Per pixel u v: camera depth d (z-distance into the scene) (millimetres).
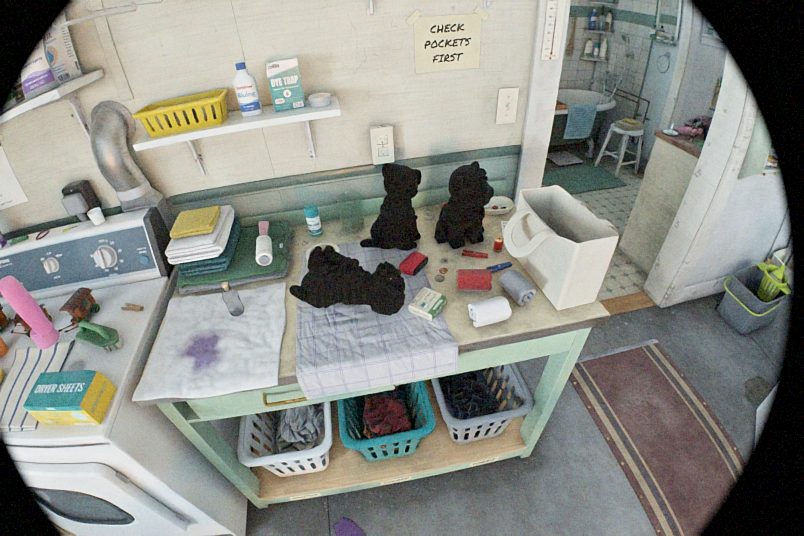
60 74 775
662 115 2902
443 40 982
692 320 1883
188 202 1162
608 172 3319
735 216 1634
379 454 1319
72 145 977
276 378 777
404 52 990
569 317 845
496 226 1167
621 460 1368
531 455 1441
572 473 1362
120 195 1007
